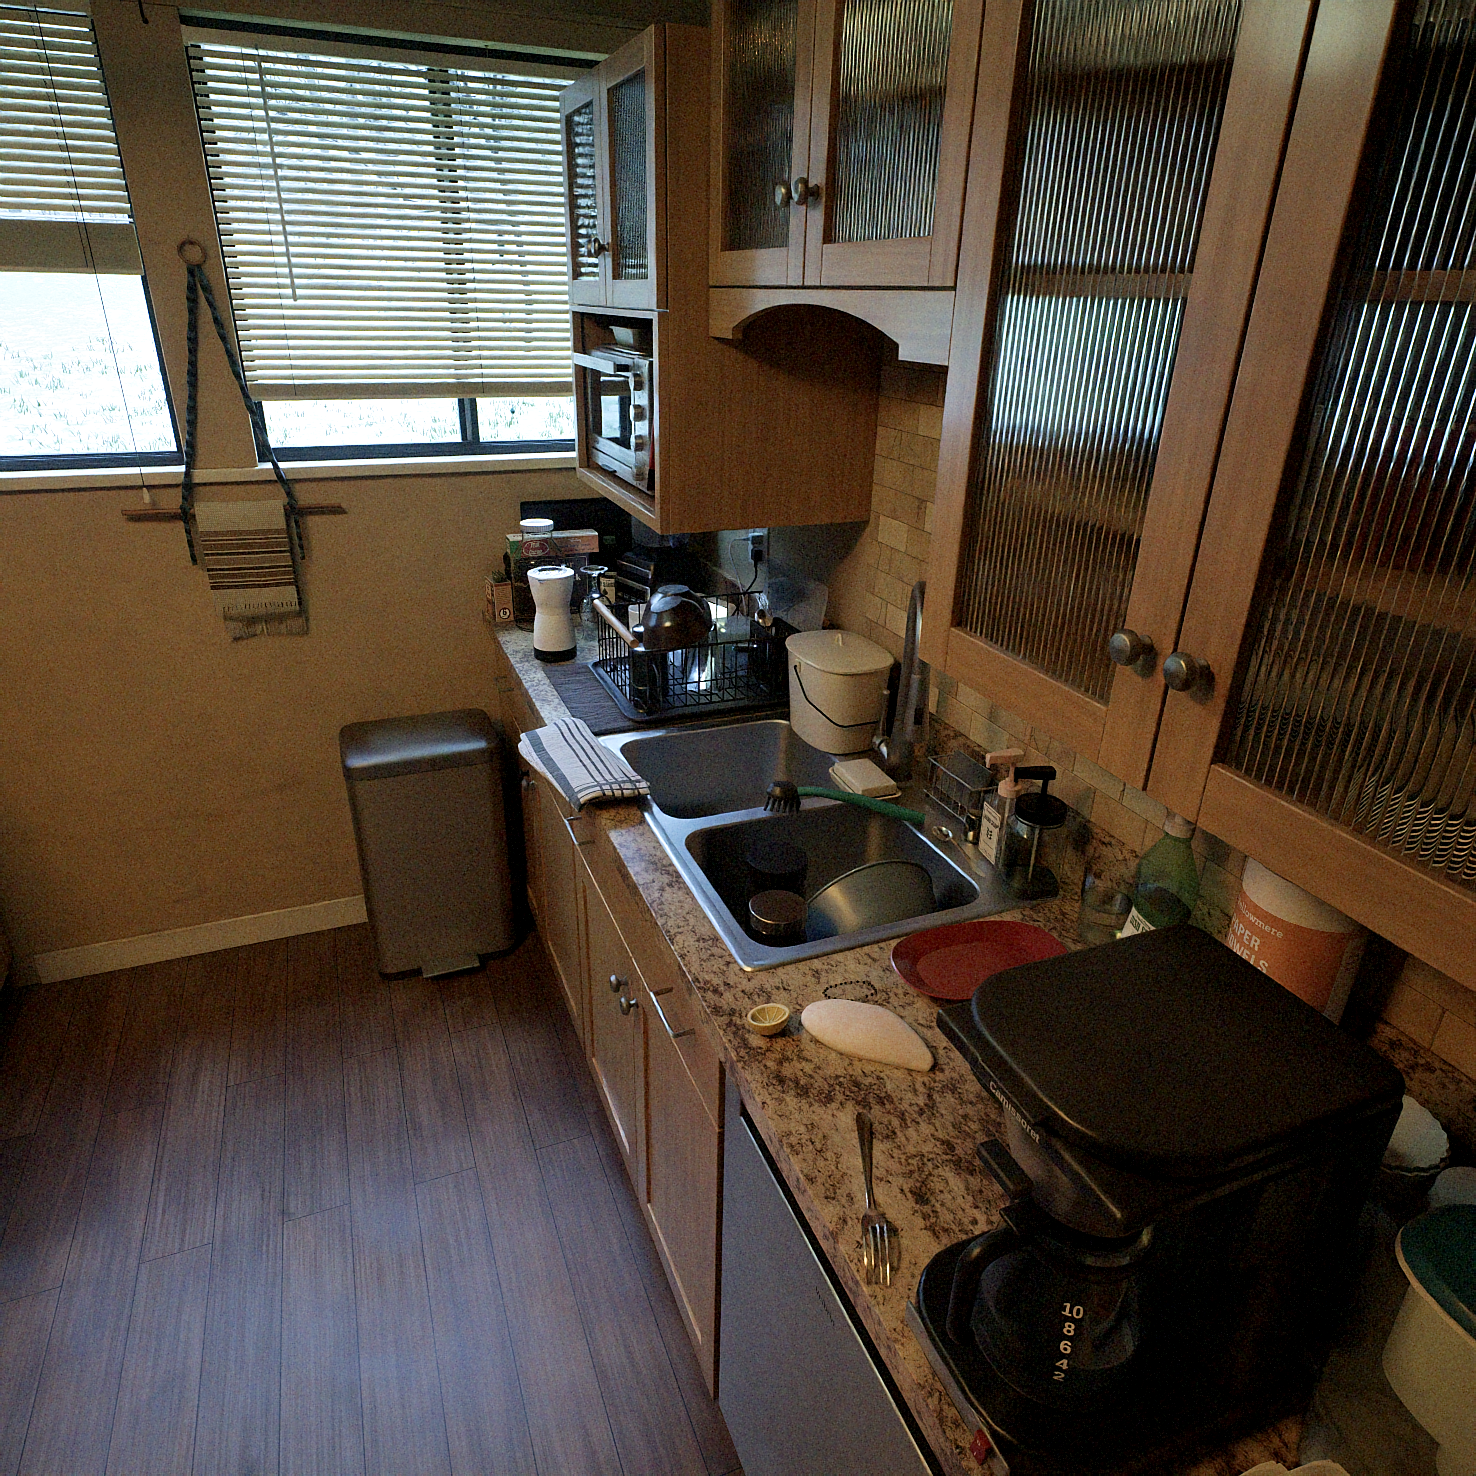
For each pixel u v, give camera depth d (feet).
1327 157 2.091
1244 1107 2.023
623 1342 5.759
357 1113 7.307
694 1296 5.281
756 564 8.035
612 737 6.282
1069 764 4.842
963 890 4.905
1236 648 2.482
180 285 6.979
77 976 8.648
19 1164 6.819
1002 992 2.342
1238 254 2.321
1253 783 2.508
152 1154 6.922
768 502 6.001
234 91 6.694
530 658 7.632
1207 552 2.523
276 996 8.485
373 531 8.168
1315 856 2.355
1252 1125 1.979
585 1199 6.659
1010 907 4.621
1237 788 2.540
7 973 8.147
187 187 6.779
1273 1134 1.965
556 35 7.242
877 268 3.772
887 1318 2.759
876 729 6.153
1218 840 4.045
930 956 4.257
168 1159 6.886
